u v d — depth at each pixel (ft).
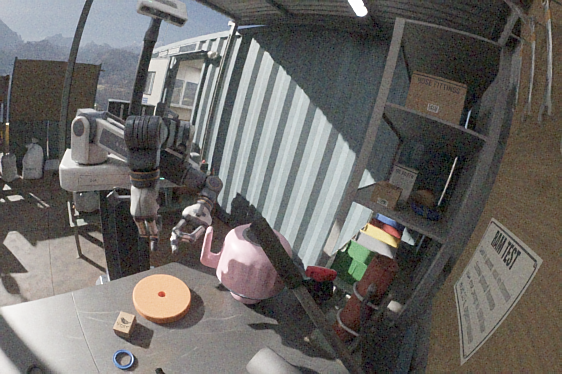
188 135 2.841
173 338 1.257
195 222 2.032
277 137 6.990
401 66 4.543
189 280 1.865
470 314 0.744
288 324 1.700
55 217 5.208
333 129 5.823
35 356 0.558
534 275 0.399
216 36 8.425
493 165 1.904
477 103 3.265
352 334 1.529
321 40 5.634
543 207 0.473
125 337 1.088
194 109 9.597
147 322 1.291
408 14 3.349
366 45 4.993
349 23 4.723
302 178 6.665
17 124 5.754
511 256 0.617
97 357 0.851
